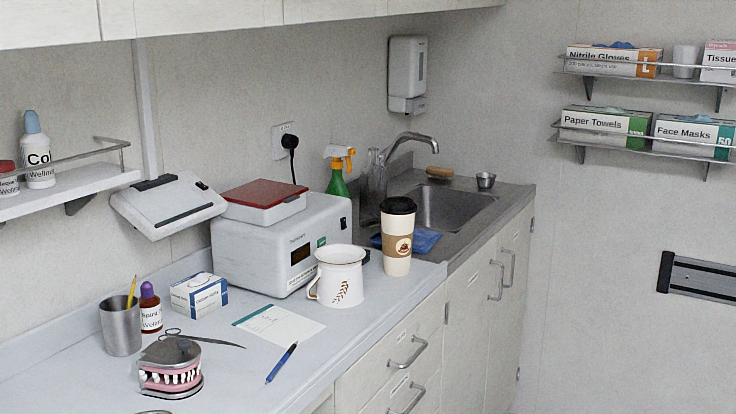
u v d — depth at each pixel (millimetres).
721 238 1900
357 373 1217
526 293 2252
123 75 1209
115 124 1212
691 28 1792
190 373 1037
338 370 1148
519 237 2045
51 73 1084
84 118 1152
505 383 2203
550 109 2040
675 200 1933
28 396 1042
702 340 2005
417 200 2119
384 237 1454
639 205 1988
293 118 1689
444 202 2116
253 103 1542
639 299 2066
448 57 2157
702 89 1819
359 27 1893
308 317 1294
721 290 1926
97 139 1166
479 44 2094
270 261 1325
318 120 1791
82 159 1163
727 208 1871
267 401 1037
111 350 1146
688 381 2061
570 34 1950
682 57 1733
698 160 1874
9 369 1085
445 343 1613
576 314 2183
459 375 1753
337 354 1146
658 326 2060
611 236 2055
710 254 1927
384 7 1374
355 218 1826
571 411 2291
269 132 1613
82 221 1185
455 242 1670
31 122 1011
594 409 2246
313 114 1765
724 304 1945
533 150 2102
